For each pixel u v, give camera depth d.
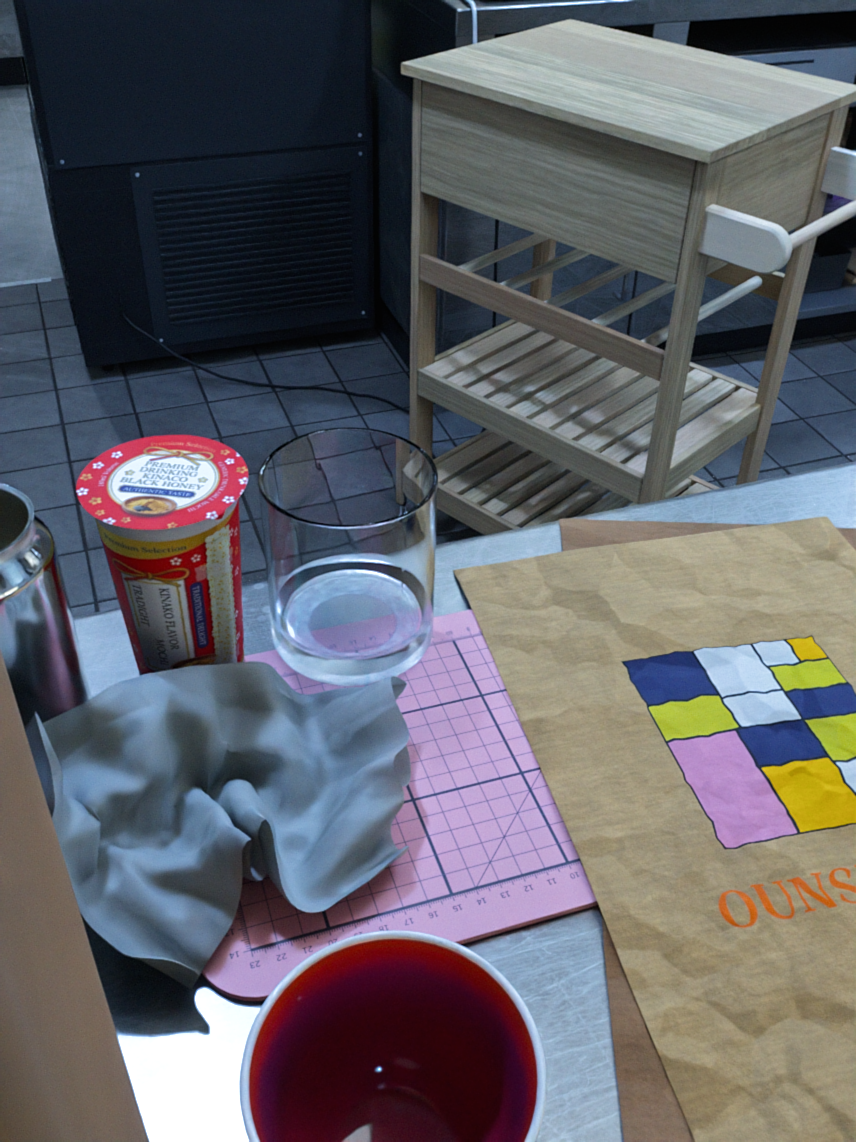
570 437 1.779
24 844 0.185
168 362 2.666
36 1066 0.128
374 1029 0.367
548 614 0.570
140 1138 0.281
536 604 0.577
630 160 1.454
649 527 0.637
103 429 2.425
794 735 0.509
